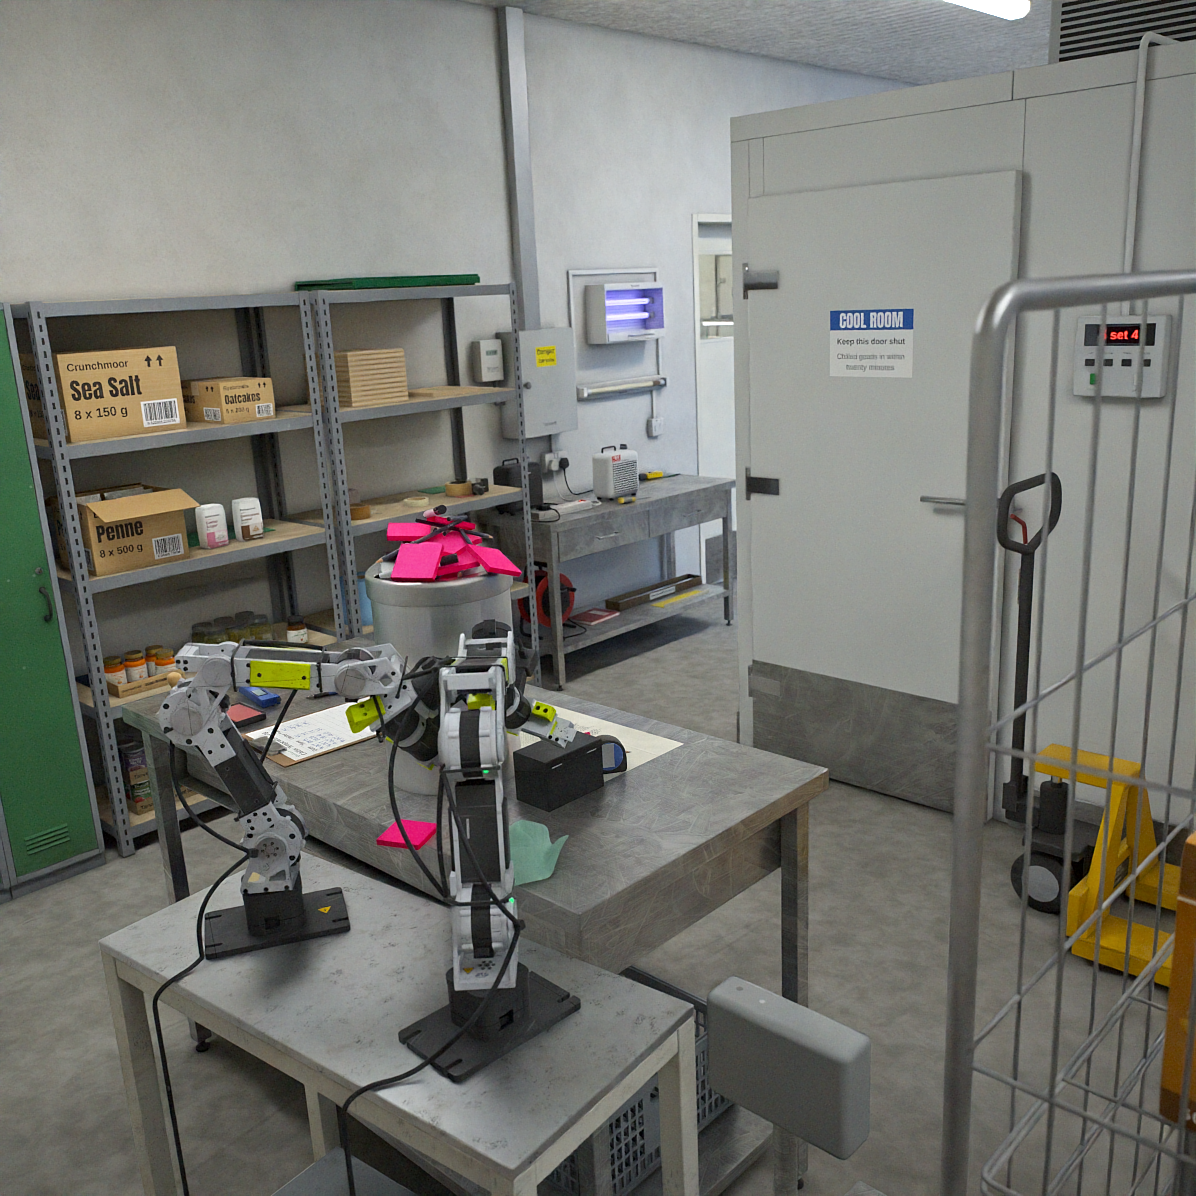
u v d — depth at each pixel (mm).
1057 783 3223
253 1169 2450
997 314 851
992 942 3149
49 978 3192
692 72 5987
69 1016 3015
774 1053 1477
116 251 3996
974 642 912
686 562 6552
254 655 1665
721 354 6735
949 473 3622
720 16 5382
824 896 3424
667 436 6270
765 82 6433
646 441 6151
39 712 3596
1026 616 3177
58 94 3786
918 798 3966
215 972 1661
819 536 4006
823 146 3732
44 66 3743
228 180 4251
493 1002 1452
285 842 1708
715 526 6936
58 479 3542
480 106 5034
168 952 1718
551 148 5365
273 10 4281
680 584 6123
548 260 5454
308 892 1874
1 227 3721
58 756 3659
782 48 6193
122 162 3966
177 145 4095
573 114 5433
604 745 2103
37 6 3702
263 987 1619
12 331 3377
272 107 4334
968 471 885
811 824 3880
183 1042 2886
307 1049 1480
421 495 4928
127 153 3974
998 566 3583
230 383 3953
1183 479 3211
